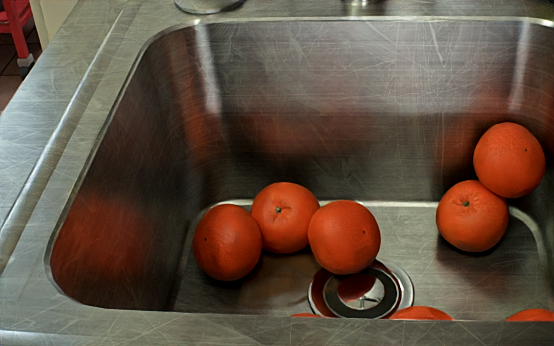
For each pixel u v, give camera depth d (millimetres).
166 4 689
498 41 641
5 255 445
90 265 507
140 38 642
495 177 648
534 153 650
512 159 643
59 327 400
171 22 661
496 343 372
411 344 376
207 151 730
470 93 672
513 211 725
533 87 656
